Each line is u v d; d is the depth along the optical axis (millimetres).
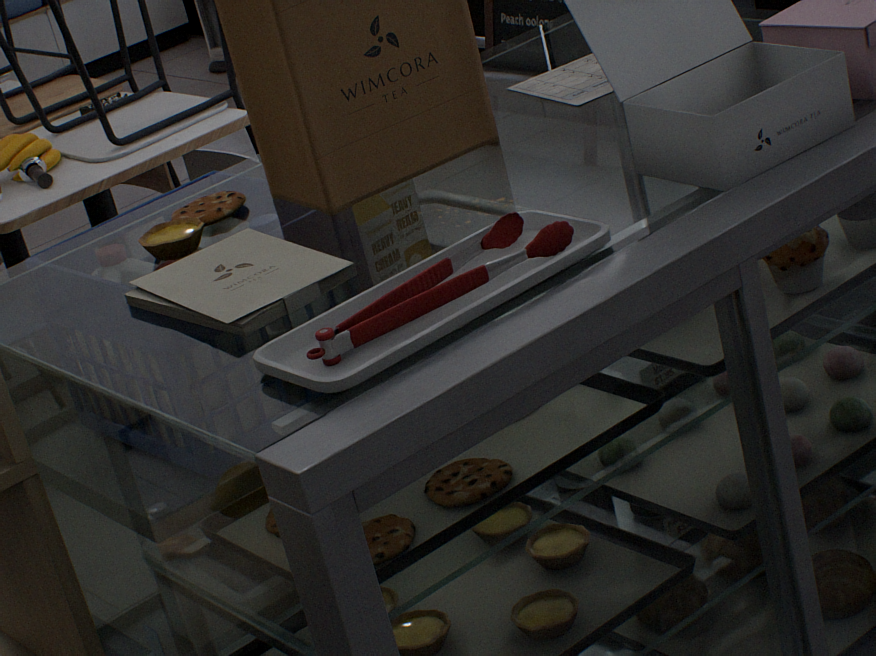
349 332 1560
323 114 1910
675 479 2070
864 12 1859
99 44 8320
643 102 1804
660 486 2063
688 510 2003
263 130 1995
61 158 4472
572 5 1794
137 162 4286
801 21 1882
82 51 8276
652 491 2057
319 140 1911
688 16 1845
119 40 4896
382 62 1935
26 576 1896
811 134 1766
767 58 1859
